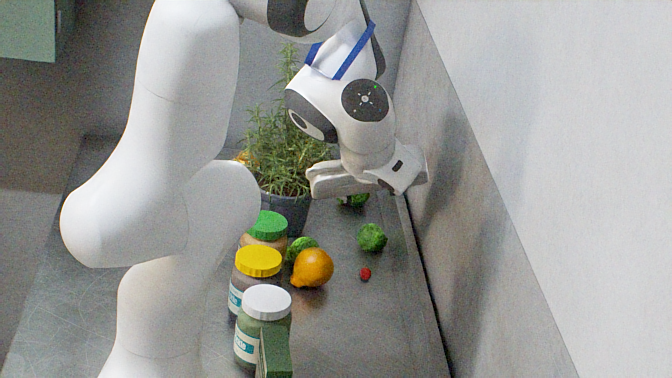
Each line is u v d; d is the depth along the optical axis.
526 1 1.221
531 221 1.134
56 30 1.714
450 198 1.526
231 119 2.075
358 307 1.673
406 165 1.493
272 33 1.987
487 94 1.366
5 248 2.148
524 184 1.170
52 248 1.639
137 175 1.083
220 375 1.448
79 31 1.917
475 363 1.313
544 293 1.071
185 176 1.094
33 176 2.067
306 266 1.657
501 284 1.226
